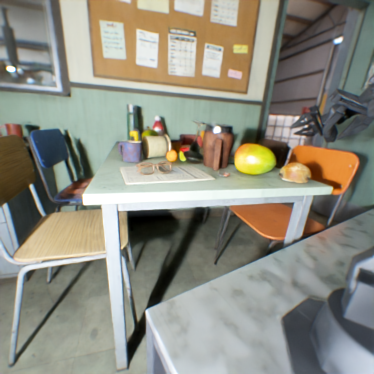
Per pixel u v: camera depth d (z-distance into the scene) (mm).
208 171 790
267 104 1849
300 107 9976
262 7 1566
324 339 277
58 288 1117
